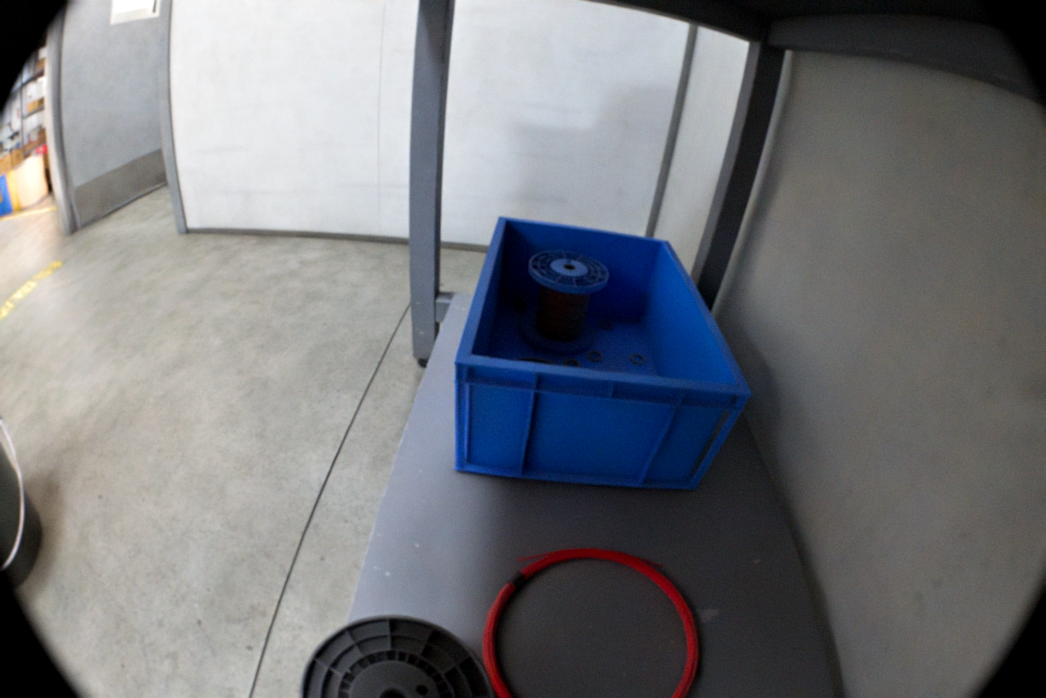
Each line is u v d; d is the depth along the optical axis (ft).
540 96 3.731
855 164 1.394
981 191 0.735
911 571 0.869
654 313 2.400
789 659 1.035
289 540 1.823
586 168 4.131
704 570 1.356
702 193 3.183
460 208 4.433
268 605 1.516
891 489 1.080
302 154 4.065
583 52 3.455
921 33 0.670
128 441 1.991
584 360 2.245
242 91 3.581
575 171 4.156
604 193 4.273
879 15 0.835
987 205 0.718
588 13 3.224
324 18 3.205
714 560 1.390
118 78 4.221
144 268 3.756
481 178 4.237
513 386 1.351
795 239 1.894
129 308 3.114
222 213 4.441
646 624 1.183
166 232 4.589
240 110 3.709
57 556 1.154
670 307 2.140
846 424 1.402
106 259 3.863
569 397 1.406
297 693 1.219
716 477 1.726
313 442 2.360
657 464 1.594
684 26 3.208
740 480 1.718
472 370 1.359
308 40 3.329
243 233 4.602
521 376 1.363
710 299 2.603
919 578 0.822
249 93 3.605
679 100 3.647
